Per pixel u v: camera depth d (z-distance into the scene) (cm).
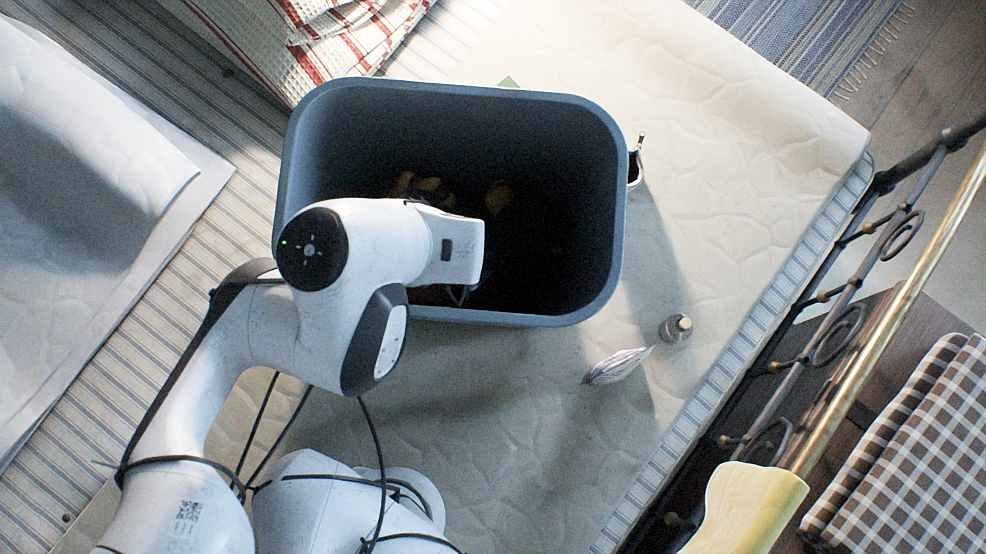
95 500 118.5
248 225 127.3
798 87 133.1
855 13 199.0
